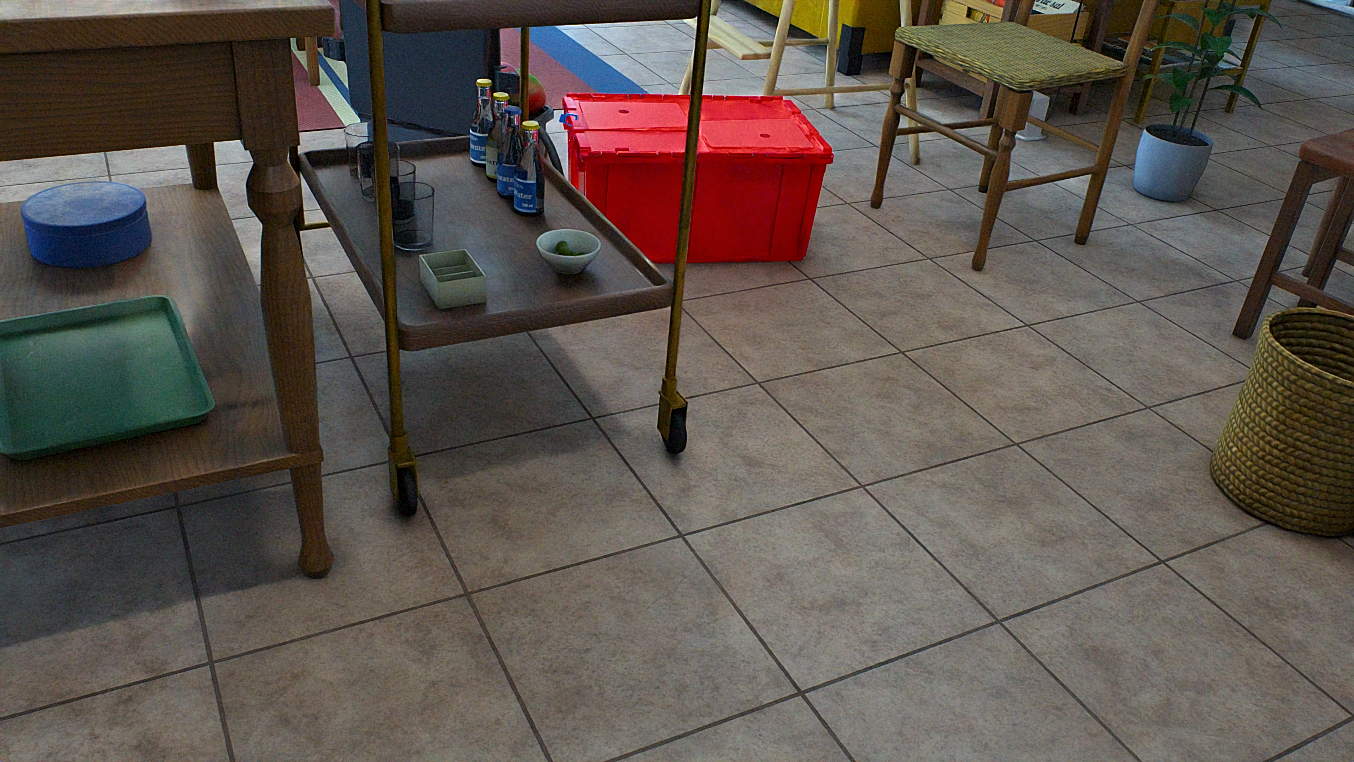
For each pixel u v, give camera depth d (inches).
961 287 99.25
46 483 53.00
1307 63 182.44
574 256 69.02
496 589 61.77
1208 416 83.78
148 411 58.53
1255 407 72.06
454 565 63.14
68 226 69.70
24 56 42.09
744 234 98.54
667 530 67.31
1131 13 163.66
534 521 67.01
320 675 55.49
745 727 54.91
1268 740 56.81
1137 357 90.81
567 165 116.43
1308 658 62.21
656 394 80.14
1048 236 110.81
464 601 60.76
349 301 88.07
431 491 68.64
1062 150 133.75
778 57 113.10
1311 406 68.30
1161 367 89.70
